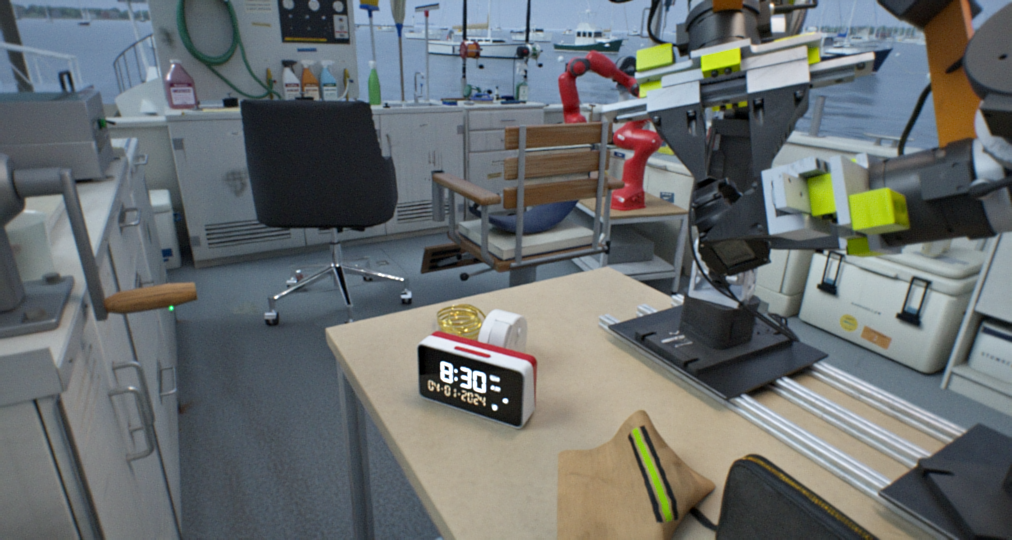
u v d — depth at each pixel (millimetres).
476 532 530
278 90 3479
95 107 1334
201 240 3108
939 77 318
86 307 698
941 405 2061
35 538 582
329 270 2657
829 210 320
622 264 2952
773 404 737
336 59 3589
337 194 2288
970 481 558
